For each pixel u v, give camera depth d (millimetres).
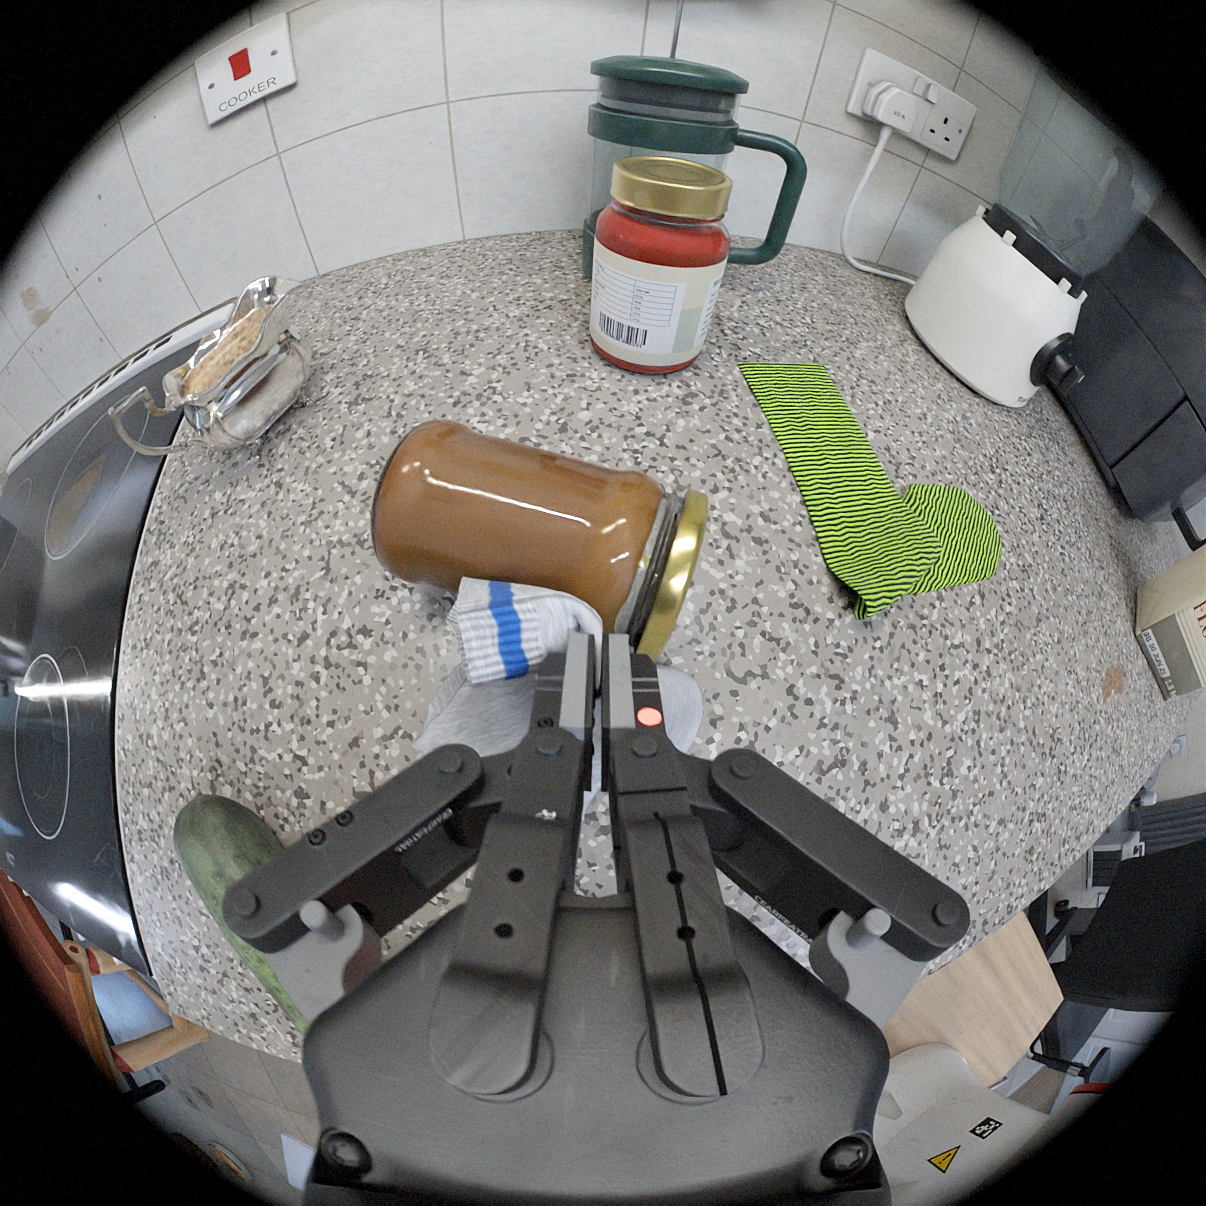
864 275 366
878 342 316
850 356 302
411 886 71
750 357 287
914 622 225
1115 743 202
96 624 186
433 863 80
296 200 230
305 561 214
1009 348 248
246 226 228
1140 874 417
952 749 200
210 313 298
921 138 207
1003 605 234
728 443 256
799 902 69
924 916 51
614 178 165
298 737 183
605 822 183
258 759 177
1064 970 416
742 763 82
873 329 323
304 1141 436
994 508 263
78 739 155
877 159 237
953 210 287
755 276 333
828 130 232
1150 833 692
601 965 51
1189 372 129
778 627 218
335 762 181
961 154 211
